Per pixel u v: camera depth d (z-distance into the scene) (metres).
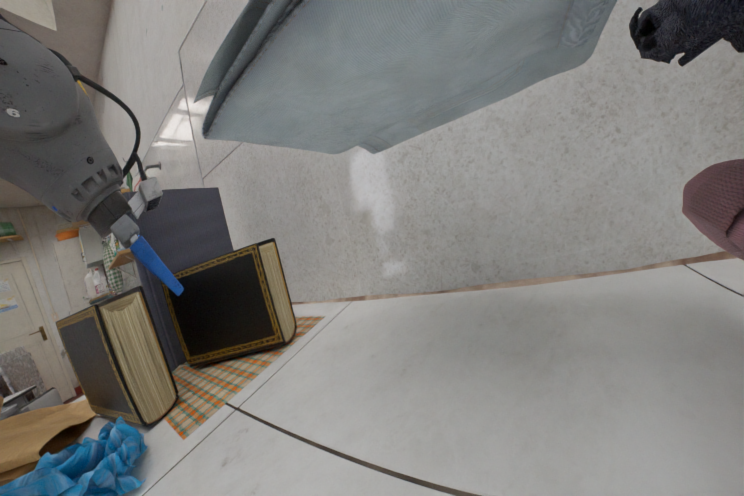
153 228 0.379
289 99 0.153
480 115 0.300
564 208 0.276
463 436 0.151
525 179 0.291
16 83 0.163
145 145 1.058
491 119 0.295
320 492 0.141
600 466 0.104
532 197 0.291
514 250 0.315
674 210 0.218
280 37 0.106
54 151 0.197
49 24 1.068
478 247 0.337
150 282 0.362
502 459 0.129
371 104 0.178
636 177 0.232
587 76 0.236
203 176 0.657
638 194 0.235
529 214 0.297
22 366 1.893
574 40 0.133
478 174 0.317
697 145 0.195
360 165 0.400
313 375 0.268
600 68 0.228
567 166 0.266
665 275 0.217
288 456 0.172
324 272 0.491
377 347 0.286
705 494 0.077
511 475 0.119
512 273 0.322
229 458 0.181
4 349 2.321
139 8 0.879
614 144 0.237
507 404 0.162
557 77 0.251
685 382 0.117
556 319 0.227
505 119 0.287
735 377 0.107
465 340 0.247
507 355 0.206
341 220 0.443
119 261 1.393
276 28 0.109
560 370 0.171
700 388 0.110
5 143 0.172
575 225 0.274
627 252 0.251
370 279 0.439
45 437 0.204
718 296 0.160
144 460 0.189
